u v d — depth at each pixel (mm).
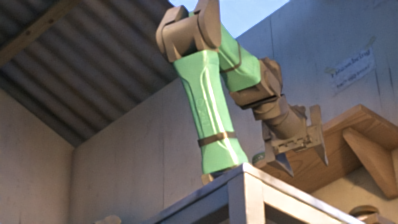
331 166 2495
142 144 3280
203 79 1644
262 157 2658
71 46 3391
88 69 3433
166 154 3156
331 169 2506
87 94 3502
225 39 1771
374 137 2399
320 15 2863
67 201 3472
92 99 3511
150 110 3325
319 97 2726
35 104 3601
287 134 1978
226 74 1823
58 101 3571
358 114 2322
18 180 3359
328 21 2826
